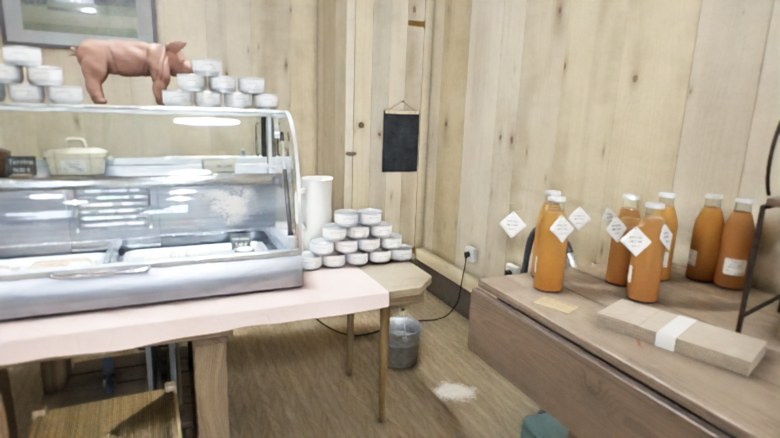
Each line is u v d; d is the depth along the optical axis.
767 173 1.131
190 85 1.519
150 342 1.289
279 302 1.446
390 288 1.591
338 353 2.649
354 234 1.771
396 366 2.509
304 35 3.715
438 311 3.247
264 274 1.502
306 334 2.857
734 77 1.623
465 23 3.029
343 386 2.338
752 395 0.967
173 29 3.364
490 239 2.916
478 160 2.983
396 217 3.576
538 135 2.491
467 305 3.129
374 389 2.321
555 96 2.368
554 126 2.385
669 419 0.964
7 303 1.249
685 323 1.211
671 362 1.087
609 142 2.094
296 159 1.518
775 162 1.527
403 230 3.622
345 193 3.381
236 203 1.443
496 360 1.479
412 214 3.624
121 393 1.950
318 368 2.491
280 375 2.415
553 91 2.378
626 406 1.056
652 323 1.207
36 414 1.307
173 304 1.408
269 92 3.699
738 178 1.629
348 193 3.389
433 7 3.355
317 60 3.783
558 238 1.446
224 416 1.540
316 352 2.652
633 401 1.039
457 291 3.231
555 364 1.248
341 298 1.497
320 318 3.079
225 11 3.468
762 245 1.574
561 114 2.338
